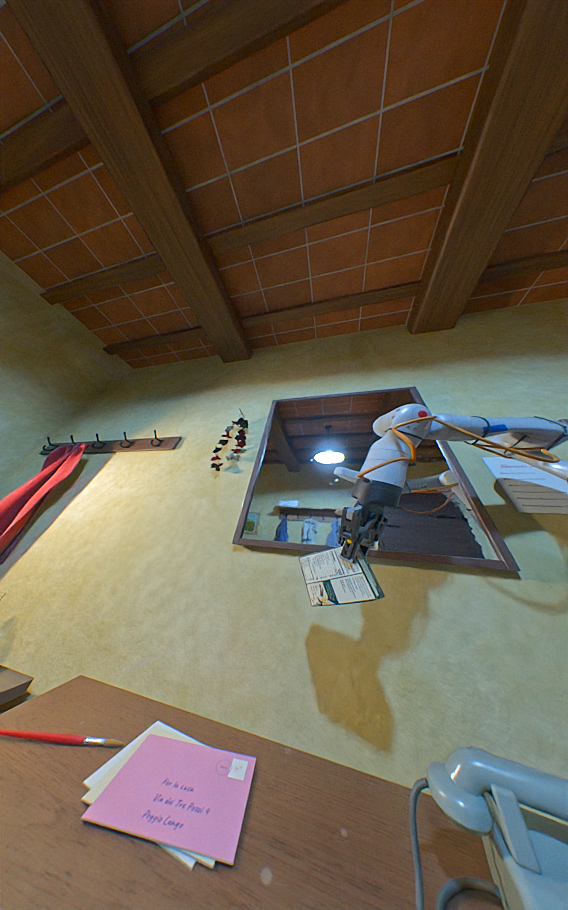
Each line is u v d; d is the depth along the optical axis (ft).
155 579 1.759
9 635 1.693
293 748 1.025
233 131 2.425
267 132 2.411
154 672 1.348
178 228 2.819
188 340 5.059
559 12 1.552
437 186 2.557
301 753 1.003
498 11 1.793
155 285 3.999
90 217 3.198
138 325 4.803
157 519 2.186
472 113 2.210
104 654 1.471
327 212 2.829
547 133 1.987
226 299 3.732
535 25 1.596
